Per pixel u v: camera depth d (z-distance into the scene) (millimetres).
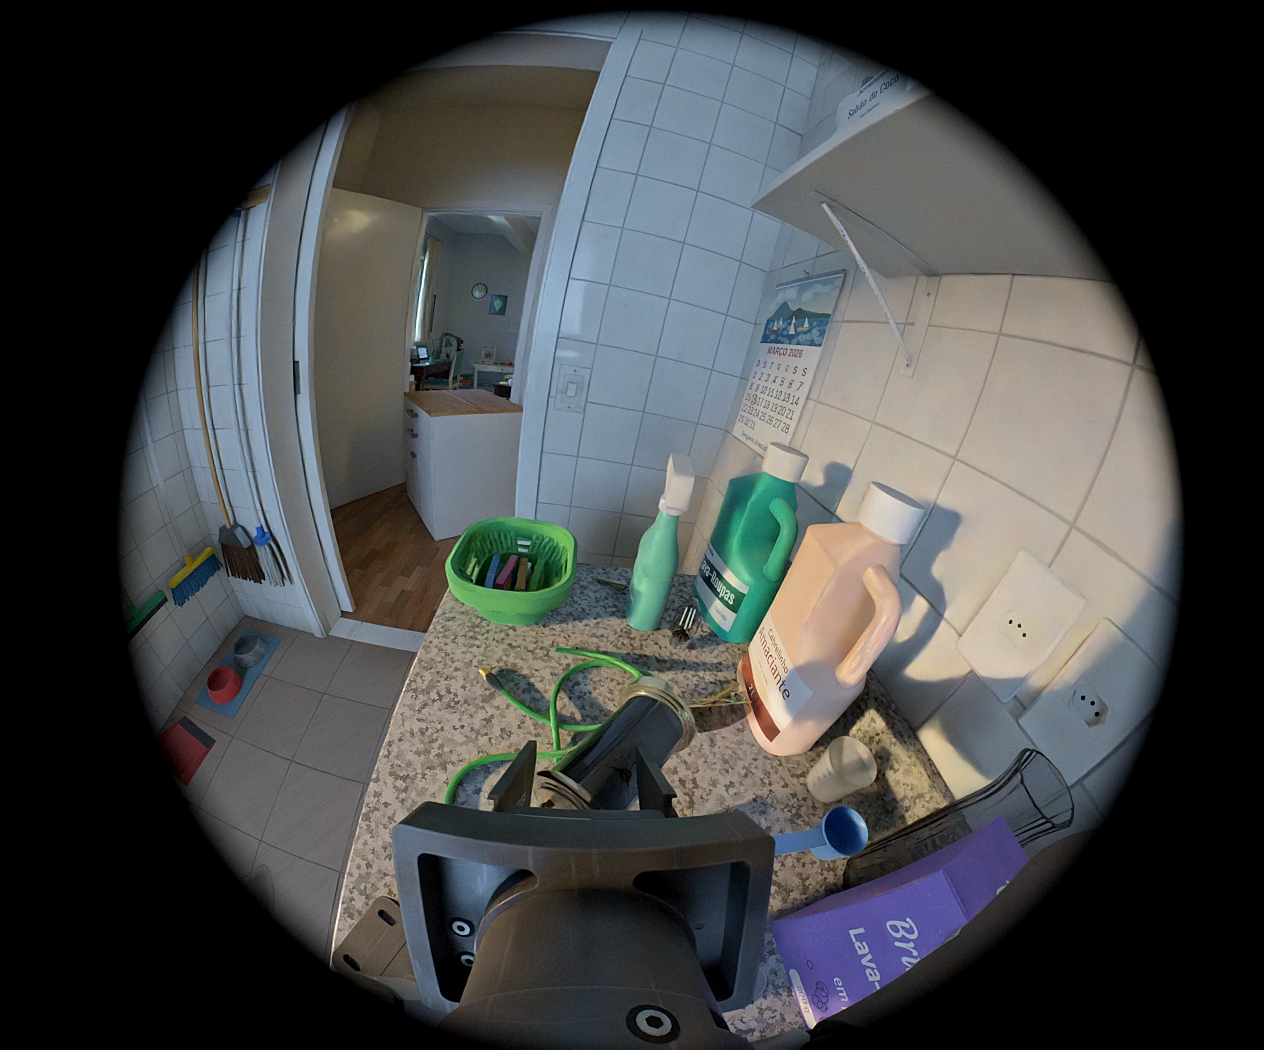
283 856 432
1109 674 117
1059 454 181
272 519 828
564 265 667
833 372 513
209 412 589
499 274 4597
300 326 688
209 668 726
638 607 454
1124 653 108
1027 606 203
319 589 1090
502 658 378
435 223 3316
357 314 1505
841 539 291
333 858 514
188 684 610
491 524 485
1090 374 139
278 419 737
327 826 581
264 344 579
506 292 4786
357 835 167
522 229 3636
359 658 1125
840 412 497
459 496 1925
